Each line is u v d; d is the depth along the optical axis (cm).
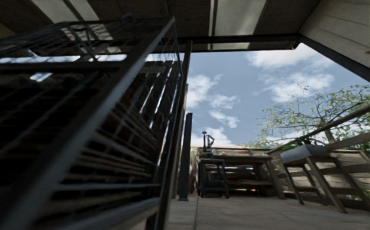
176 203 117.4
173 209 90.9
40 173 11.9
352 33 121.1
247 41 190.1
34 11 179.8
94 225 18.0
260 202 151.0
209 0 161.3
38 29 62.0
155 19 70.9
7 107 30.3
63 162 13.6
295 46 213.0
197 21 185.1
